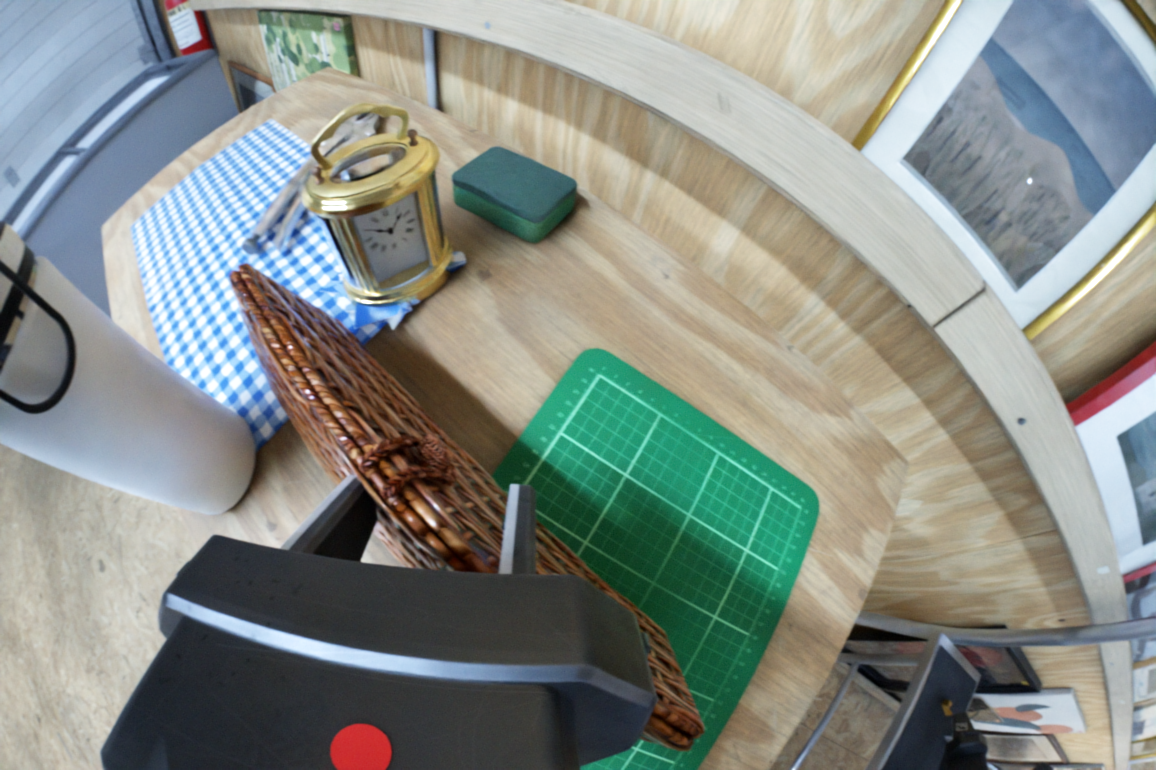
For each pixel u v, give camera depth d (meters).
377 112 0.164
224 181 0.300
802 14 0.171
